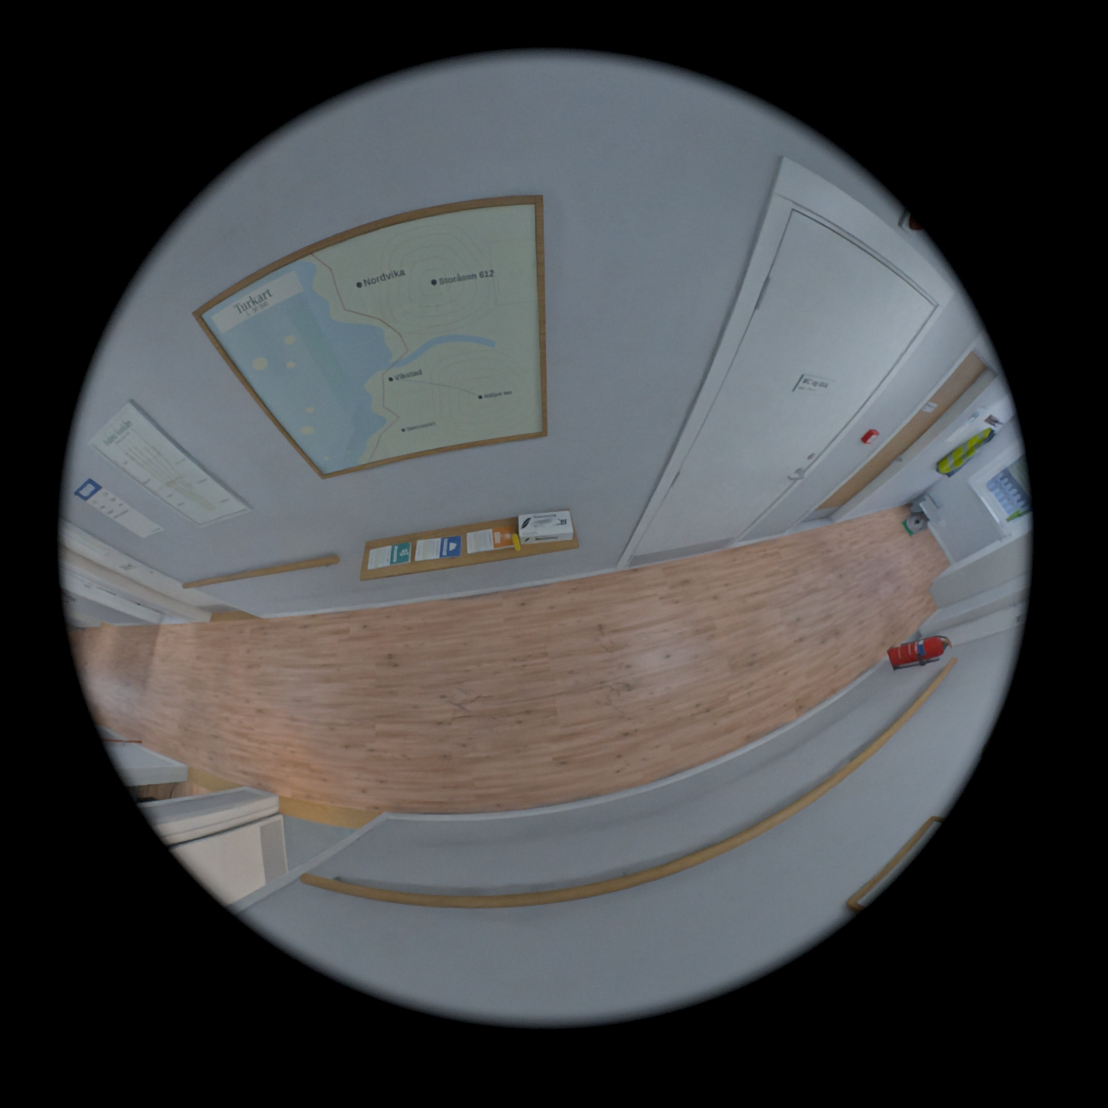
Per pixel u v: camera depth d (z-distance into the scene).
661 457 1.002
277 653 1.675
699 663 1.649
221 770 1.101
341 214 0.254
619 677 1.640
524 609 1.898
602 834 0.883
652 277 0.453
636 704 1.546
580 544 1.545
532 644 1.771
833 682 1.443
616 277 0.453
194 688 1.404
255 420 0.530
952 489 1.709
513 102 0.161
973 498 1.428
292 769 1.236
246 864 0.607
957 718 0.392
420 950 0.297
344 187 0.218
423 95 0.129
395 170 0.222
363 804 1.187
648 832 0.816
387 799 1.224
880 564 1.915
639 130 0.202
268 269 0.269
